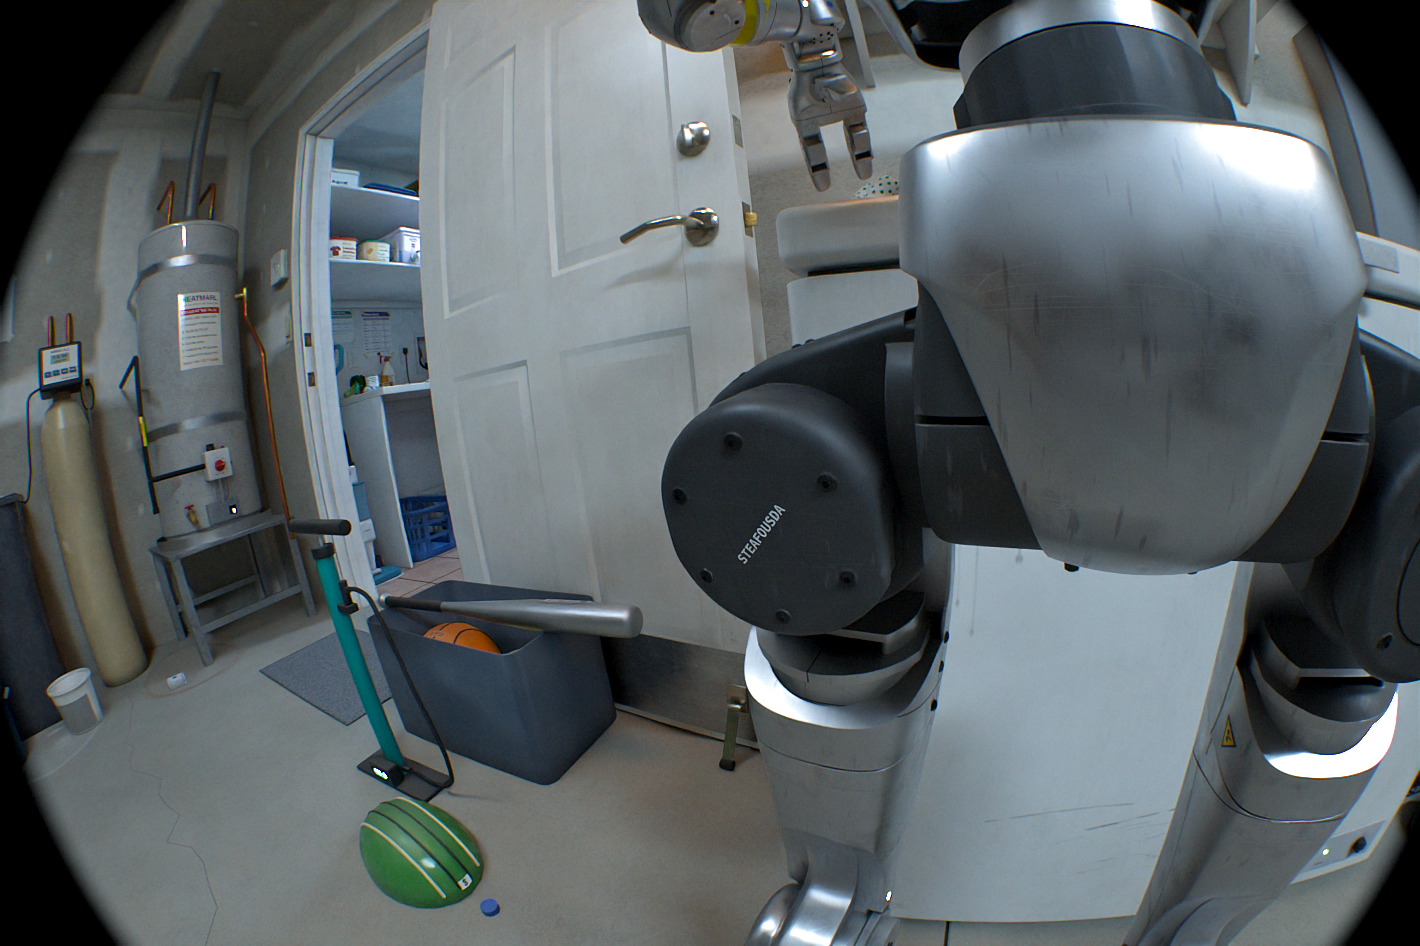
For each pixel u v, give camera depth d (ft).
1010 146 0.305
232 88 4.083
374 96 4.391
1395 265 0.558
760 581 0.603
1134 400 0.299
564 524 3.590
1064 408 0.330
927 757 1.571
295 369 5.410
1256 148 0.197
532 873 2.287
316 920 1.679
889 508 0.528
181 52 2.647
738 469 0.554
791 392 0.546
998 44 0.322
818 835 0.813
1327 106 1.272
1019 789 1.482
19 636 2.057
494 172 3.190
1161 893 0.573
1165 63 0.232
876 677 0.685
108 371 3.904
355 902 1.878
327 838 2.296
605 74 2.571
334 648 4.949
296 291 5.068
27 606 2.234
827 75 1.462
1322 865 0.995
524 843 2.505
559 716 3.125
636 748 3.393
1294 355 0.220
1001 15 0.303
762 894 2.143
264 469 6.346
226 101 4.282
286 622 5.722
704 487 0.587
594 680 3.504
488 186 3.248
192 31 2.445
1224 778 0.470
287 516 5.327
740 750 3.303
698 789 2.957
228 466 4.724
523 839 2.536
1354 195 1.401
